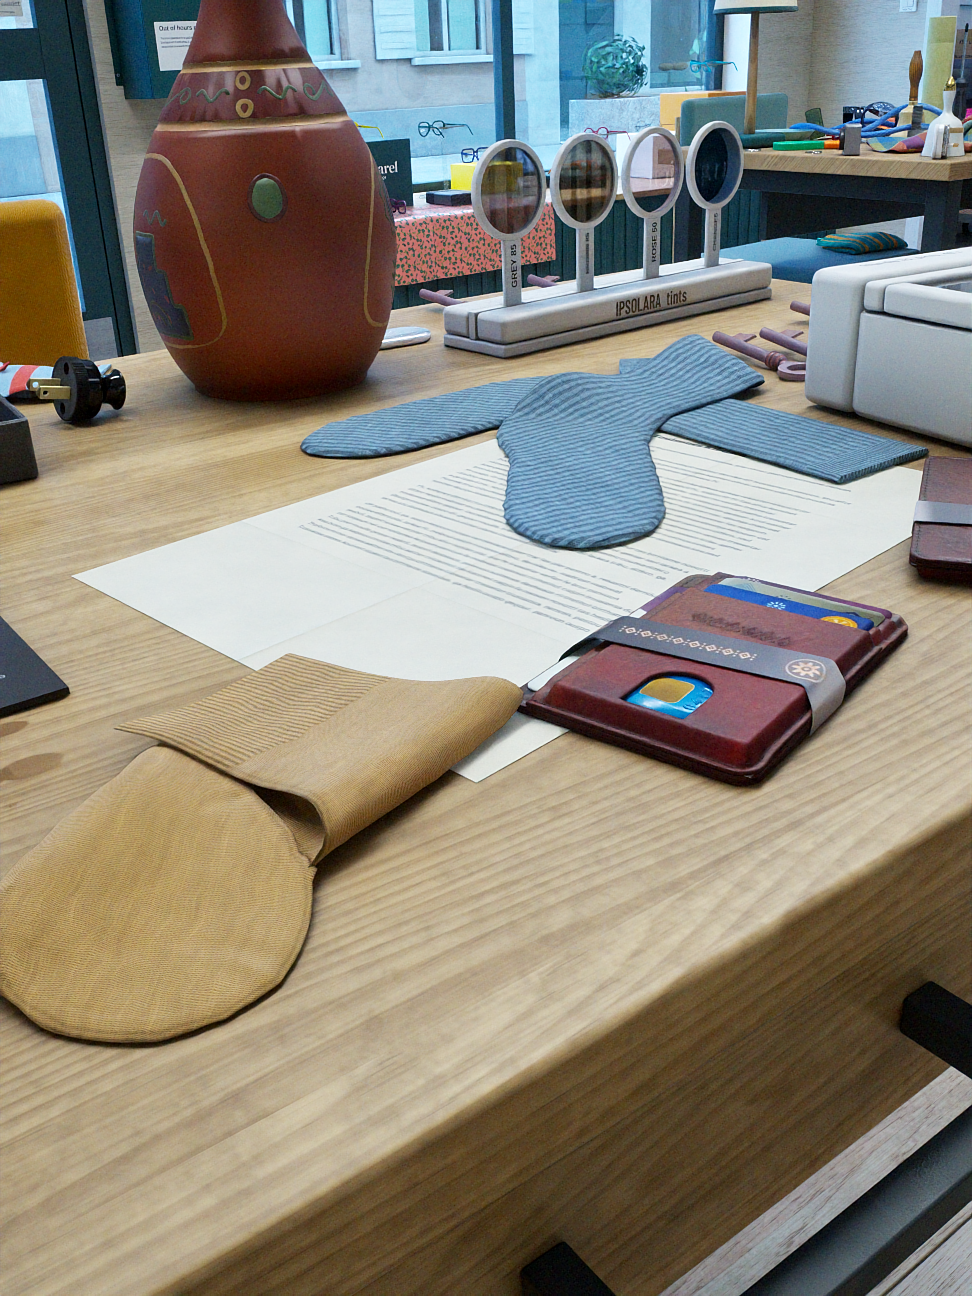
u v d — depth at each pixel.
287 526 0.477
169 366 0.749
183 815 0.279
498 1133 0.215
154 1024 0.227
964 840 0.288
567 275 4.305
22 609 0.413
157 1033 0.225
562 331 0.753
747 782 0.297
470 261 3.989
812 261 2.779
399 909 0.259
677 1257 0.289
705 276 0.825
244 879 0.264
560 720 0.325
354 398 0.657
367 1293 0.221
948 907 0.314
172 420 0.631
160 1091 0.215
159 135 0.617
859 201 2.393
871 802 0.288
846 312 0.565
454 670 0.359
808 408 0.604
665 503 0.484
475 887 0.265
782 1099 0.294
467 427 0.582
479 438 0.578
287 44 0.610
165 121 0.615
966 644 0.362
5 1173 0.199
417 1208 0.208
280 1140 0.204
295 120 0.604
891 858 0.270
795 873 0.265
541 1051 0.220
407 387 0.675
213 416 0.635
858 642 0.345
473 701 0.320
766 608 0.367
